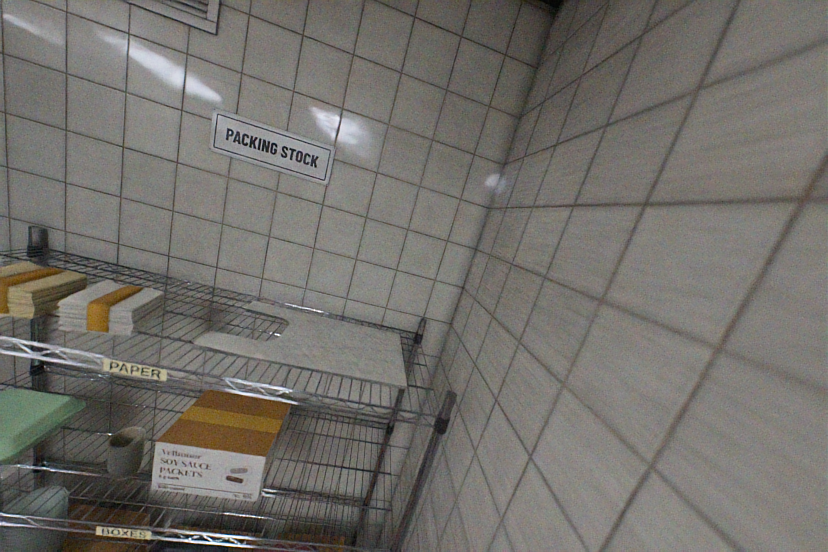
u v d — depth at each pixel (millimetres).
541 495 442
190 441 672
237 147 843
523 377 558
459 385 844
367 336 858
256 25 777
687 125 361
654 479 301
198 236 899
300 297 981
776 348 238
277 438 781
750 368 251
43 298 555
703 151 334
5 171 805
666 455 295
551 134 684
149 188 851
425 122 880
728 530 239
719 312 282
